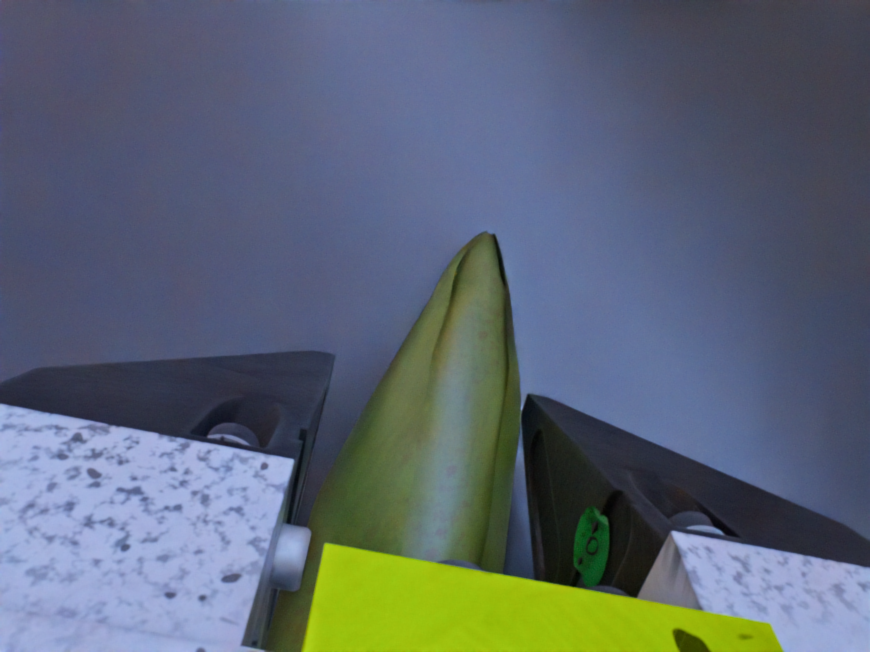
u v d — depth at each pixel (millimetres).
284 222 156
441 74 170
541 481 116
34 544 51
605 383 152
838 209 170
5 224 150
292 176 159
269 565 62
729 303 160
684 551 66
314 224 156
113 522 54
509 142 167
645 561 72
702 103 175
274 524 58
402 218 159
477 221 160
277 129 162
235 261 152
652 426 150
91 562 51
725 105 176
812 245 166
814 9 187
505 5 178
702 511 84
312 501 139
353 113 165
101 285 148
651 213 165
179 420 74
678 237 164
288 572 66
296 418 84
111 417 70
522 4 179
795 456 151
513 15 177
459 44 173
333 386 146
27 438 60
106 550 52
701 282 161
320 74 167
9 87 159
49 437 61
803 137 175
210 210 155
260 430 83
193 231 153
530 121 169
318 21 171
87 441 61
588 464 94
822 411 155
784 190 170
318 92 166
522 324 154
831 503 149
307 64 168
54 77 160
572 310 156
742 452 150
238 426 73
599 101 172
